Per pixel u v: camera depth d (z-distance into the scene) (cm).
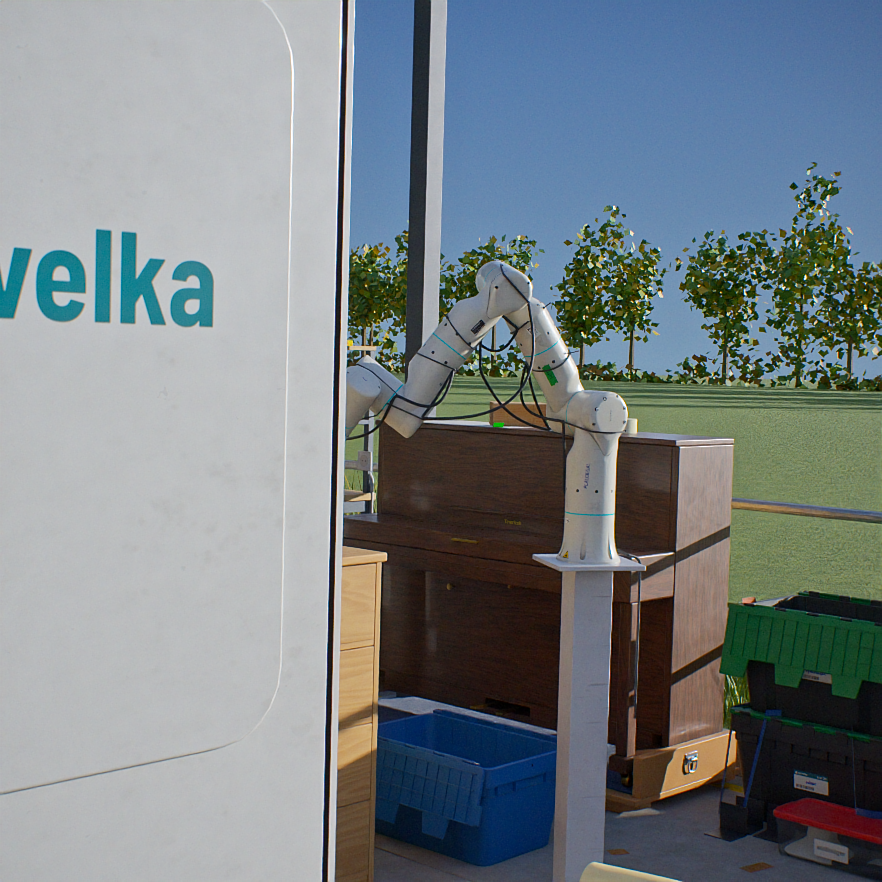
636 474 518.7
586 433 371.8
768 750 486.2
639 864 447.1
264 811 124.8
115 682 112.8
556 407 379.4
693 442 511.9
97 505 110.7
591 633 375.9
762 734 484.8
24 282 105.3
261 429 121.4
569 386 376.3
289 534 124.9
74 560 109.6
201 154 115.5
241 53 117.7
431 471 586.3
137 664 114.1
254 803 123.9
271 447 122.3
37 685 108.0
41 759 108.6
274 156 120.7
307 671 127.3
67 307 107.8
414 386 361.3
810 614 472.0
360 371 356.4
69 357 108.3
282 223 121.7
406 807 458.4
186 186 114.7
